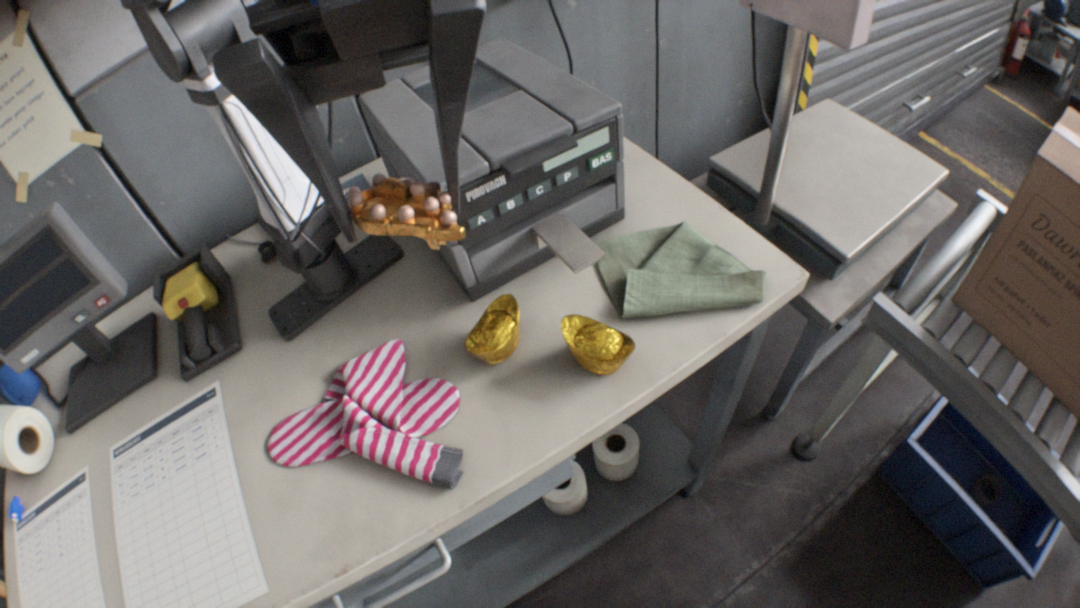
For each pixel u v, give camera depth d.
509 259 0.585
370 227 0.238
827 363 1.407
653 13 0.969
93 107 0.525
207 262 0.624
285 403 0.549
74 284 0.501
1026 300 0.623
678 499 1.233
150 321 0.654
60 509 0.472
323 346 0.596
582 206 0.594
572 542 1.020
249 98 0.170
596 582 1.129
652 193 0.691
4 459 0.447
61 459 0.524
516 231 0.568
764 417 1.337
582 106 0.525
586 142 0.531
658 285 0.579
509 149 0.489
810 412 1.321
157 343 0.641
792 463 1.239
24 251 0.431
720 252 0.592
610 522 1.037
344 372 0.552
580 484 0.997
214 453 0.514
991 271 0.671
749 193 1.059
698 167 1.403
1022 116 2.119
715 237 0.624
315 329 0.615
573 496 0.983
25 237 0.425
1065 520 0.538
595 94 0.539
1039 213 0.545
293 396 0.554
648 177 0.714
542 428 0.494
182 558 0.432
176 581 0.415
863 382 0.928
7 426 0.456
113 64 0.510
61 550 0.433
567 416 0.499
